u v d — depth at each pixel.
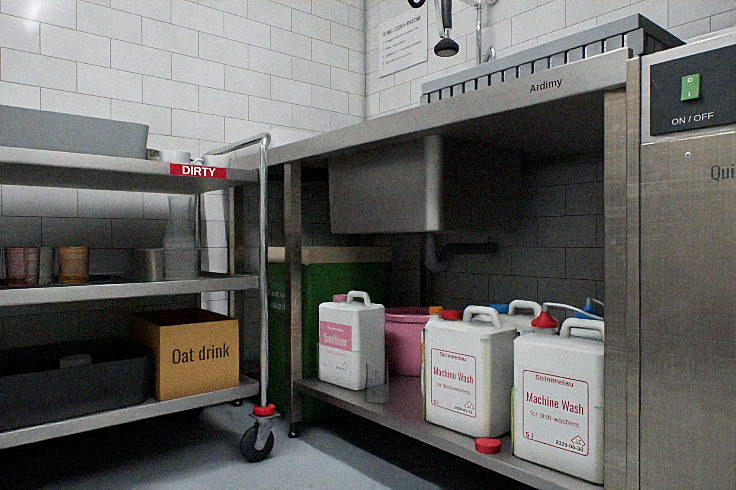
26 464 1.440
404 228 1.392
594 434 0.918
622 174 0.826
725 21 1.305
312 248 1.730
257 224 2.058
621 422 0.830
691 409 0.717
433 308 1.440
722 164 0.686
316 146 1.453
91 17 1.675
